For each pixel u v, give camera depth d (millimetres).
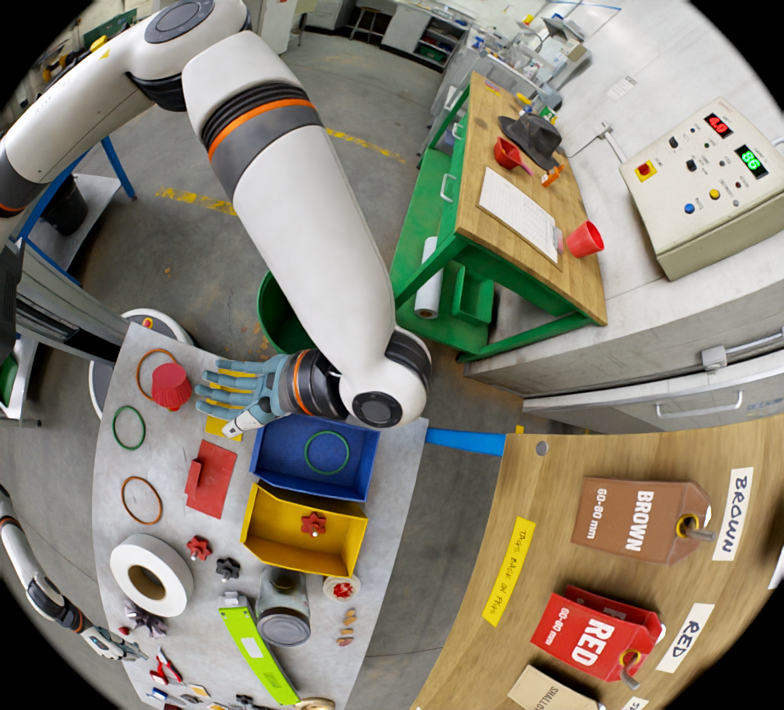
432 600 1106
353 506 388
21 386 422
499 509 250
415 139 1896
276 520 360
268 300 832
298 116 107
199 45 61
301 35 1722
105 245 903
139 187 1026
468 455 1393
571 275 669
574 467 189
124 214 971
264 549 309
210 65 70
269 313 899
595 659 51
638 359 740
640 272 611
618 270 701
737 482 52
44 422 569
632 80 509
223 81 79
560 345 898
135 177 1018
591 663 50
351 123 1702
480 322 1254
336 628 329
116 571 176
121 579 175
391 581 1076
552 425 1677
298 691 231
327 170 126
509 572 193
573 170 980
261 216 125
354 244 145
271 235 131
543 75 1302
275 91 96
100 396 626
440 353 1474
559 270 648
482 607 193
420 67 2524
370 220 1520
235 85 83
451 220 664
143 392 327
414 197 1399
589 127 862
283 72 95
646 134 533
